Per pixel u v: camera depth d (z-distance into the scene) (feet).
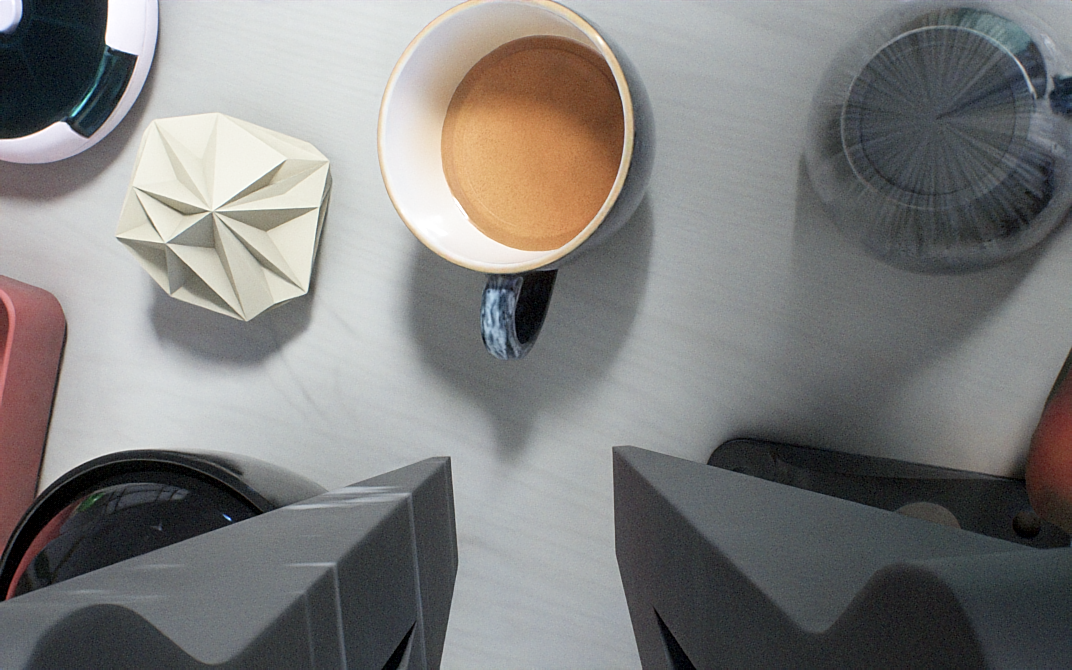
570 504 1.160
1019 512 1.006
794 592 0.201
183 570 0.237
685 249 1.105
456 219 1.063
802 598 0.197
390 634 0.281
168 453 1.020
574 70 1.034
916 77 0.861
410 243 1.198
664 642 0.298
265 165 1.162
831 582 0.205
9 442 1.296
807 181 1.063
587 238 0.952
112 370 1.332
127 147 1.305
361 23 1.200
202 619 0.204
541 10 0.972
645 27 1.103
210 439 1.294
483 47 1.048
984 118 0.848
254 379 1.271
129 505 1.003
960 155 0.855
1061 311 1.001
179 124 1.185
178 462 1.014
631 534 0.333
